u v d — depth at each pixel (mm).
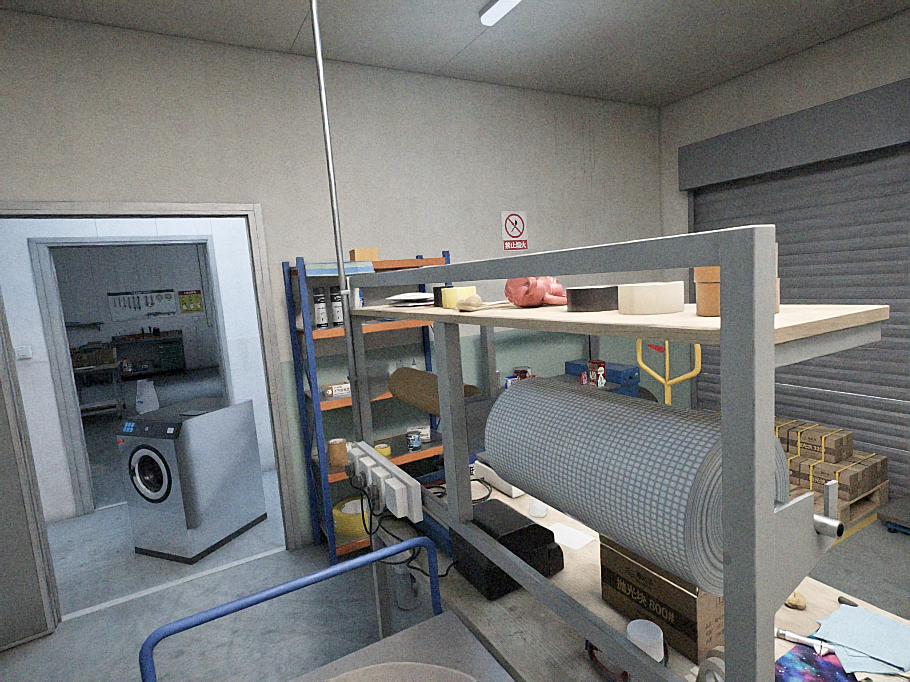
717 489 710
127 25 2567
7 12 2373
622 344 4540
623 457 787
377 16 2643
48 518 3888
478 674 1044
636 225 4516
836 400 3551
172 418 3184
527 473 985
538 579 981
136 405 7364
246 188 2922
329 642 2356
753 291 536
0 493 2428
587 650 1114
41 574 2534
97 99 2557
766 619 593
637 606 1175
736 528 588
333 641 2361
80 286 10459
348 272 2785
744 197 3970
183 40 2720
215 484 3292
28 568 2505
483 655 1094
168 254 11181
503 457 1052
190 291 11426
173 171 2739
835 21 3119
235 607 1048
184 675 2225
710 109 4138
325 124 1665
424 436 3372
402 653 1118
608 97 4170
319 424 2806
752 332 542
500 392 1317
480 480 2005
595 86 3895
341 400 2859
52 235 3774
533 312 1025
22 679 2284
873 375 3354
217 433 3312
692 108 4271
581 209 4185
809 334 595
